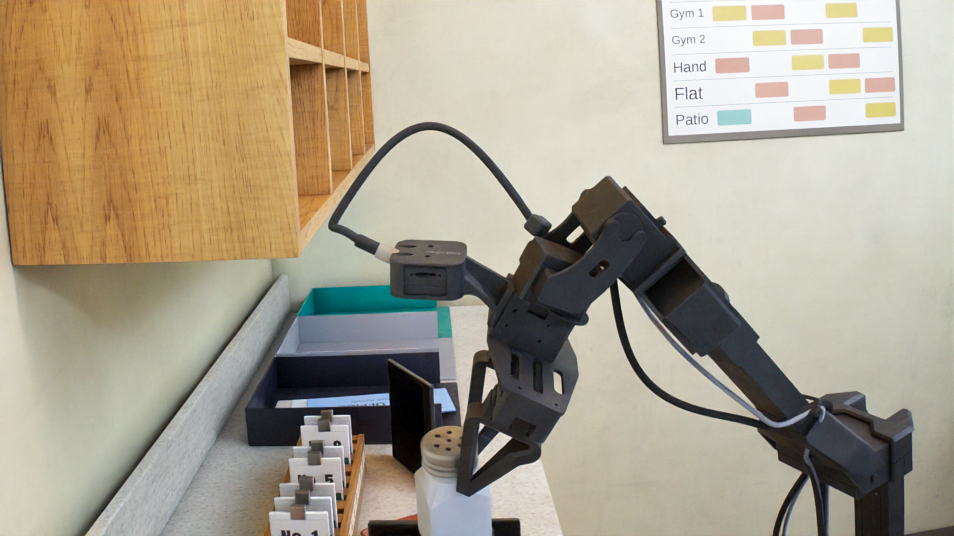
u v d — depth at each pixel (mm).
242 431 1350
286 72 749
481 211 2068
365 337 1809
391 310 2051
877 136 1980
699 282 499
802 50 1975
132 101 761
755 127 1999
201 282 1461
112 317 1036
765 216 2018
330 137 1345
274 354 1762
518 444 530
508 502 1054
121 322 1066
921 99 1964
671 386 2067
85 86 763
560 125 2038
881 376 2025
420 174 2071
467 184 2065
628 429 2084
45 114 768
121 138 764
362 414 1270
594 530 2111
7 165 774
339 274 2104
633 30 2008
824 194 2002
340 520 928
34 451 790
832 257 2012
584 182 2045
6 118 771
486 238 2072
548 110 2038
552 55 2027
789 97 1987
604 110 2028
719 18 1986
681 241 2038
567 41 2022
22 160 773
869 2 1952
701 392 2063
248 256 764
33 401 801
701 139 2012
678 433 2075
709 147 2016
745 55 1988
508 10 2026
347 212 2091
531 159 2050
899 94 1964
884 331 2016
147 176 765
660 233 507
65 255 777
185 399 1313
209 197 762
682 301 498
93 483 924
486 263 2077
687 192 2028
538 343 537
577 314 531
